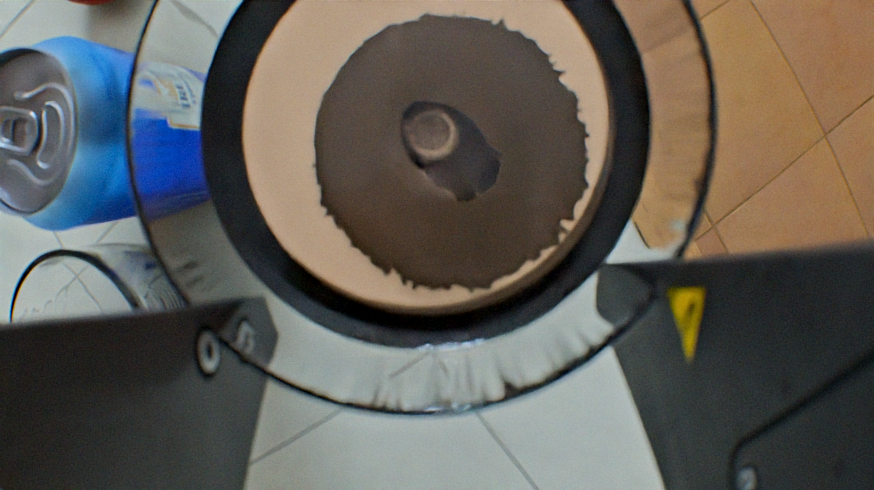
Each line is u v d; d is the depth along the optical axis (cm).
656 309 7.3
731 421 5.1
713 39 104.0
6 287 26.6
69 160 12.6
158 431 5.4
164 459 5.4
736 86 105.2
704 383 5.8
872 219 107.4
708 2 102.7
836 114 104.3
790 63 103.3
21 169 13.1
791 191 107.9
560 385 25.5
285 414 26.5
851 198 107.0
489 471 26.4
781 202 108.4
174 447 5.7
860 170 105.8
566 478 26.3
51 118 12.8
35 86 12.7
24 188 13.2
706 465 5.6
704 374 5.8
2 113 12.7
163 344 5.9
